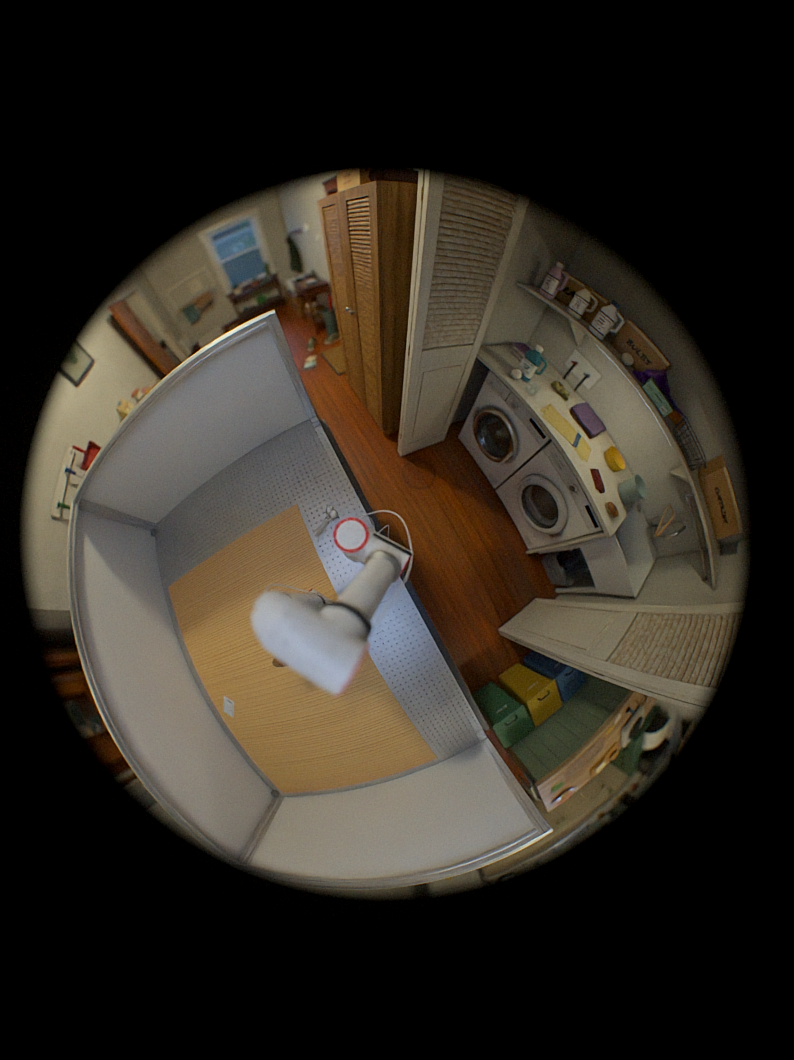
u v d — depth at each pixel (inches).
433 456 72.41
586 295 12.95
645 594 27.89
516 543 66.39
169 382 15.62
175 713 19.46
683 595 16.30
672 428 14.01
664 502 26.09
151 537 34.20
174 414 20.88
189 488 35.98
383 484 70.17
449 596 63.18
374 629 32.64
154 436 20.85
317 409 76.99
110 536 21.56
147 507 30.37
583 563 59.75
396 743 28.04
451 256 13.89
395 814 16.71
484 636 60.48
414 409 50.55
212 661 30.41
